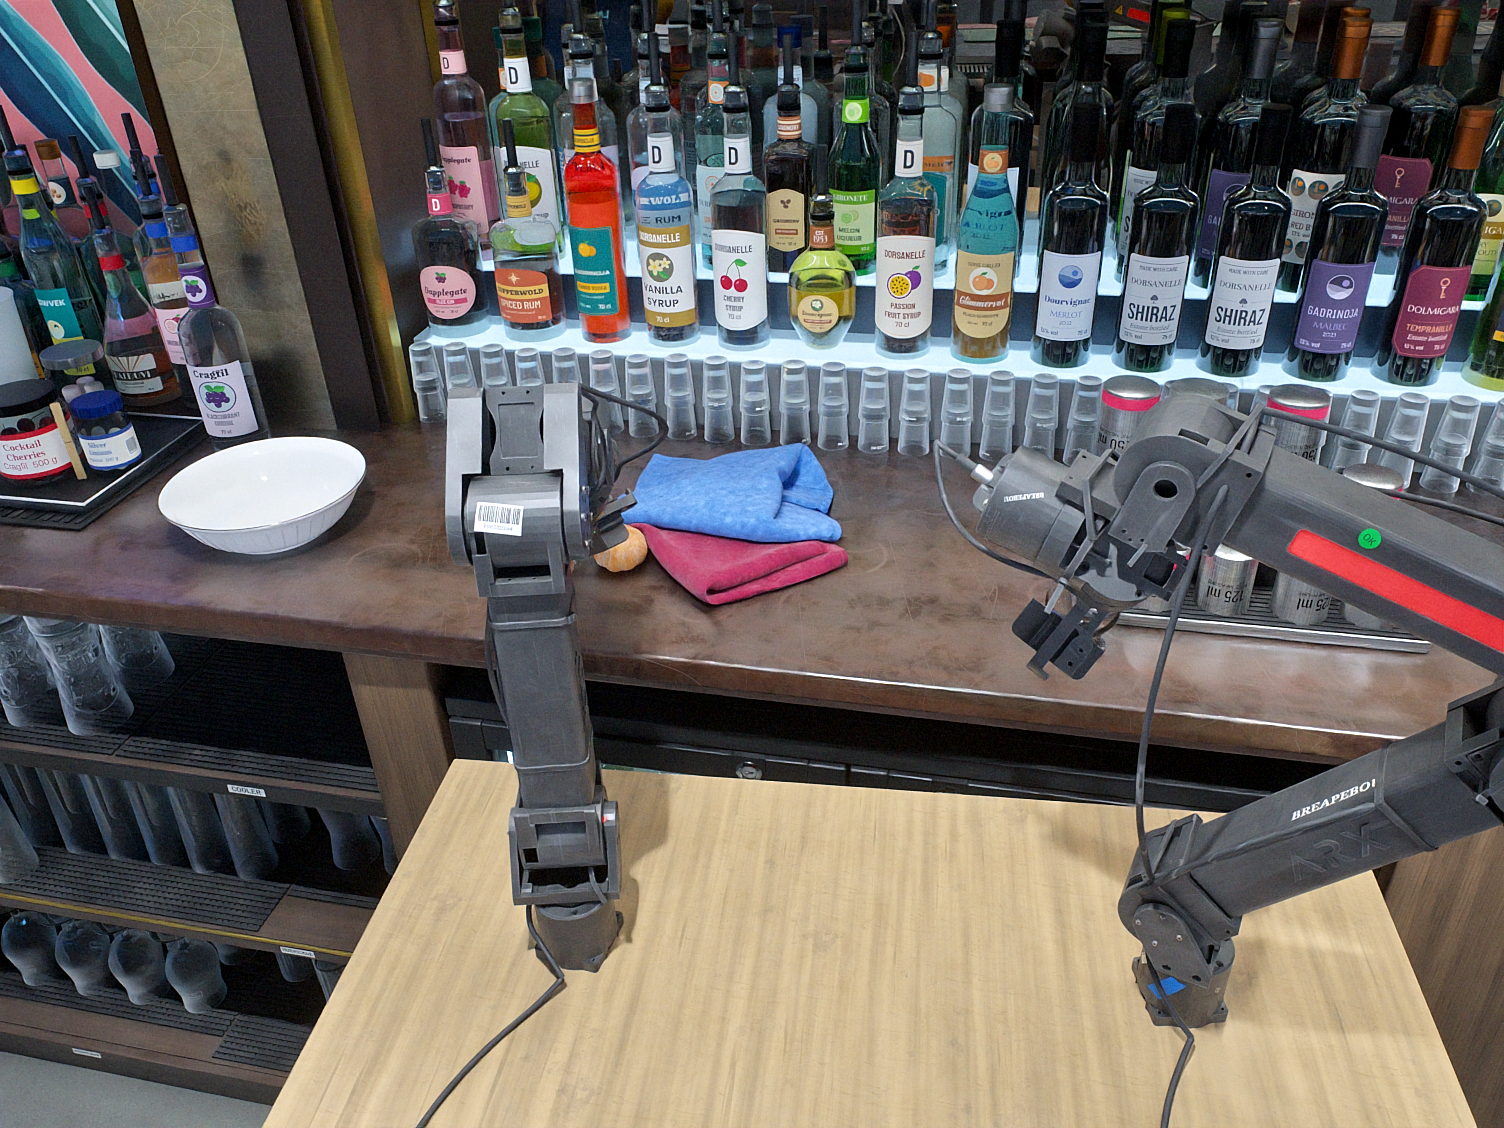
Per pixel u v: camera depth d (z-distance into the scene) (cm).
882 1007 86.8
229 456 142.5
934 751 118.5
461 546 74.1
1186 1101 79.7
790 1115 79.8
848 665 112.3
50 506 142.4
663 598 123.2
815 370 150.9
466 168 157.9
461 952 92.4
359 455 140.6
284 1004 195.4
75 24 177.0
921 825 102.5
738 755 123.0
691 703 126.4
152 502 145.3
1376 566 61.8
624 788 107.7
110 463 147.4
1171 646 113.1
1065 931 92.2
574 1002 88.1
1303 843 72.2
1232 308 136.5
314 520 130.3
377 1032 86.5
